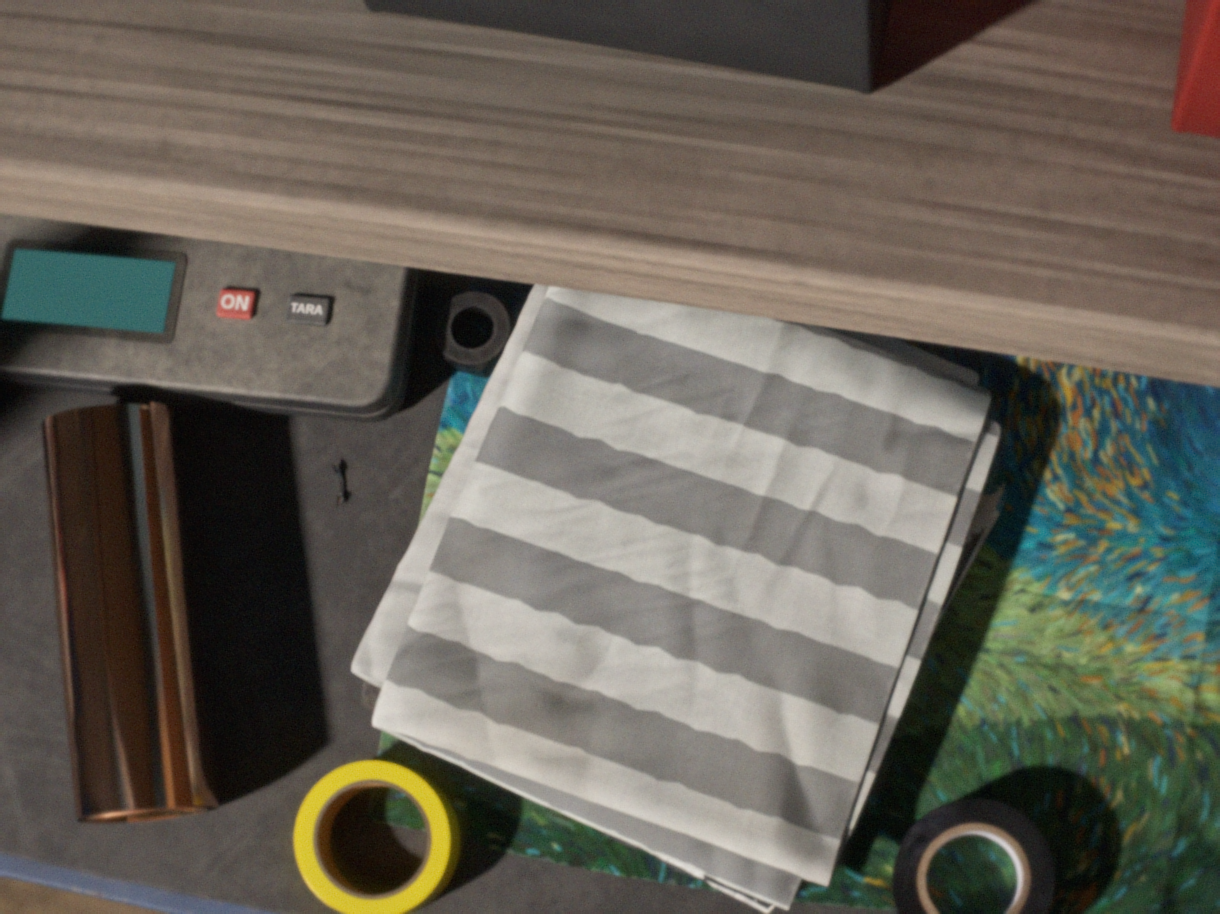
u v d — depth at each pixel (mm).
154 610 818
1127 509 822
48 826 844
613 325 831
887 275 311
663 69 321
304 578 851
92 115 329
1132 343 313
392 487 854
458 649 814
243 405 852
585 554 817
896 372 821
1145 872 796
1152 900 793
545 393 826
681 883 814
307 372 833
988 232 311
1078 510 824
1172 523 819
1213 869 793
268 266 843
